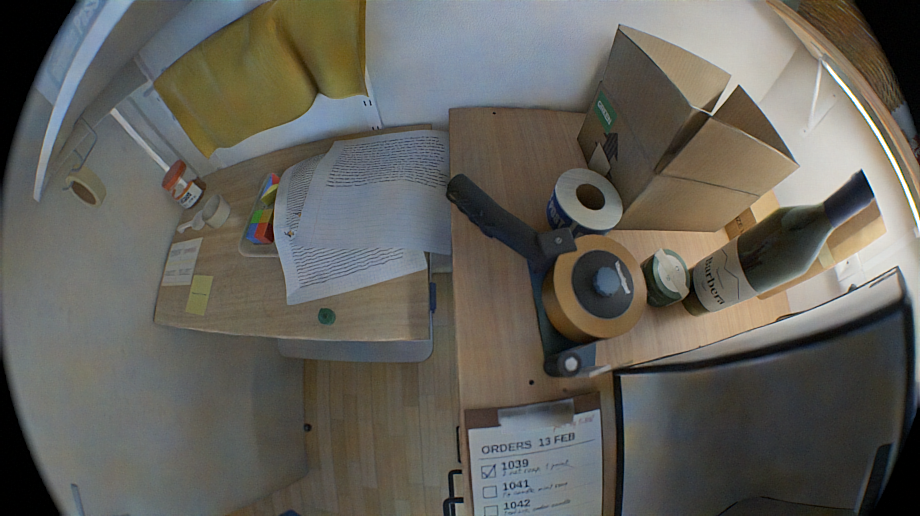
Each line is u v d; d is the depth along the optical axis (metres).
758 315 0.285
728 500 0.174
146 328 0.309
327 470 0.881
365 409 0.994
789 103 0.198
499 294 0.305
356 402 1.003
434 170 0.418
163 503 0.171
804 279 0.191
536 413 0.249
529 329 0.291
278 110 0.295
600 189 0.299
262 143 0.441
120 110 0.158
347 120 0.441
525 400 0.263
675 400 0.249
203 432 0.414
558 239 0.268
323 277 0.351
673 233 0.337
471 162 0.374
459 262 0.319
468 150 0.383
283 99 0.280
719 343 0.241
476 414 0.256
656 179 0.227
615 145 0.288
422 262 0.358
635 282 0.255
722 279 0.219
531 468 0.232
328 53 0.247
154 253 0.350
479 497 0.221
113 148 0.174
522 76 0.380
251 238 0.346
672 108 0.167
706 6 0.164
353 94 0.324
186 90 0.199
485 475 0.231
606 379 0.268
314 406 0.986
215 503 0.337
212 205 0.390
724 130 0.142
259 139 0.428
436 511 0.835
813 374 0.124
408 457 0.926
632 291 0.249
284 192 0.354
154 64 0.150
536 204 0.348
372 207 0.360
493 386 0.269
